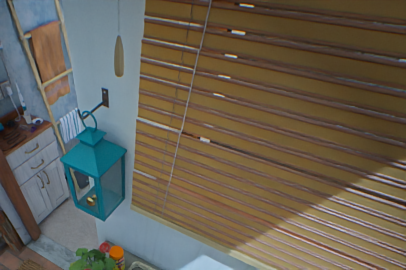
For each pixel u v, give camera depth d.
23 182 1.911
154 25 0.419
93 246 2.225
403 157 0.361
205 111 0.468
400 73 0.310
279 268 0.640
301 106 0.384
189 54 0.417
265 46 0.361
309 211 0.492
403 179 0.379
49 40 1.743
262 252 0.632
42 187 2.101
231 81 0.410
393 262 0.472
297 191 0.476
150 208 0.754
